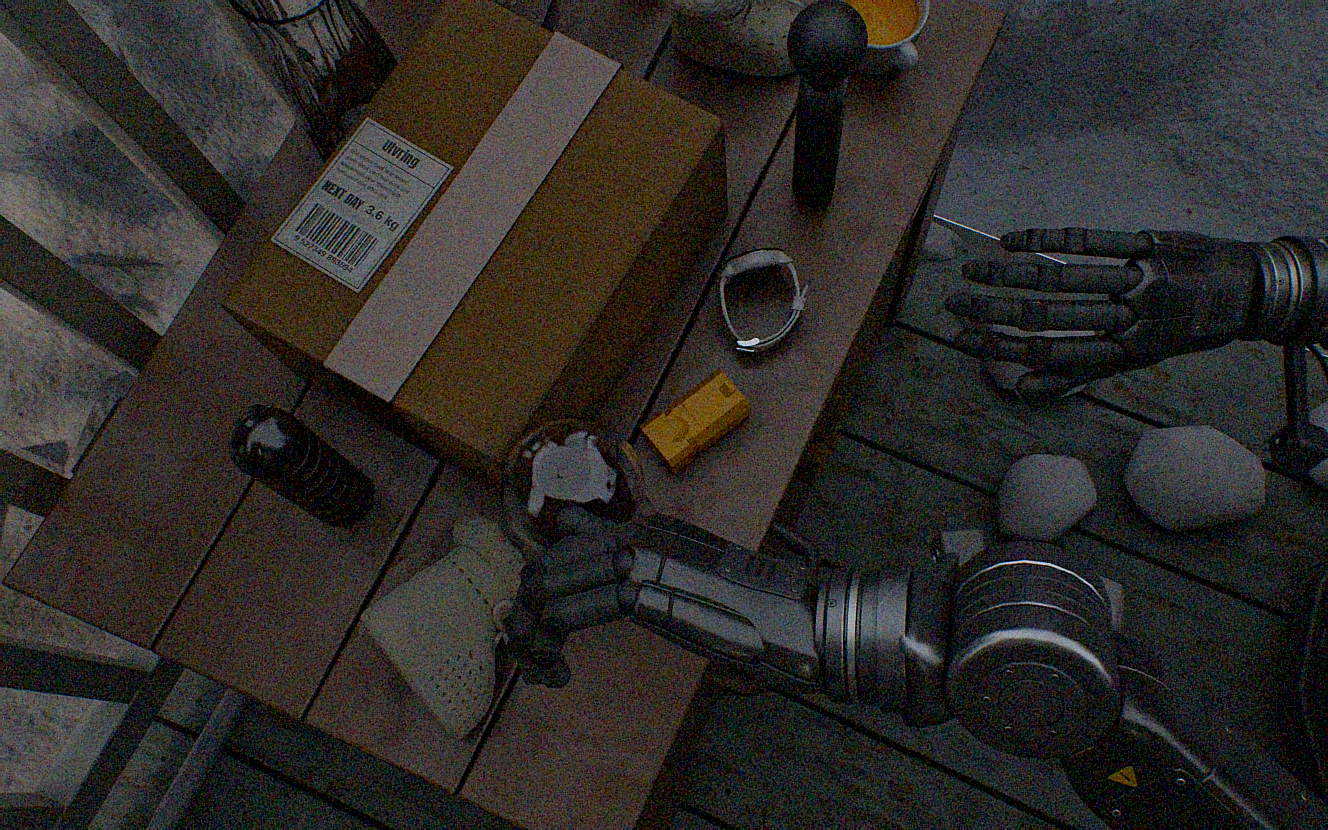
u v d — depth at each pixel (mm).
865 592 557
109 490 889
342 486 817
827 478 1389
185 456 893
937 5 962
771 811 1293
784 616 559
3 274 832
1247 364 1399
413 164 802
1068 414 1395
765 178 929
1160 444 1315
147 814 1331
